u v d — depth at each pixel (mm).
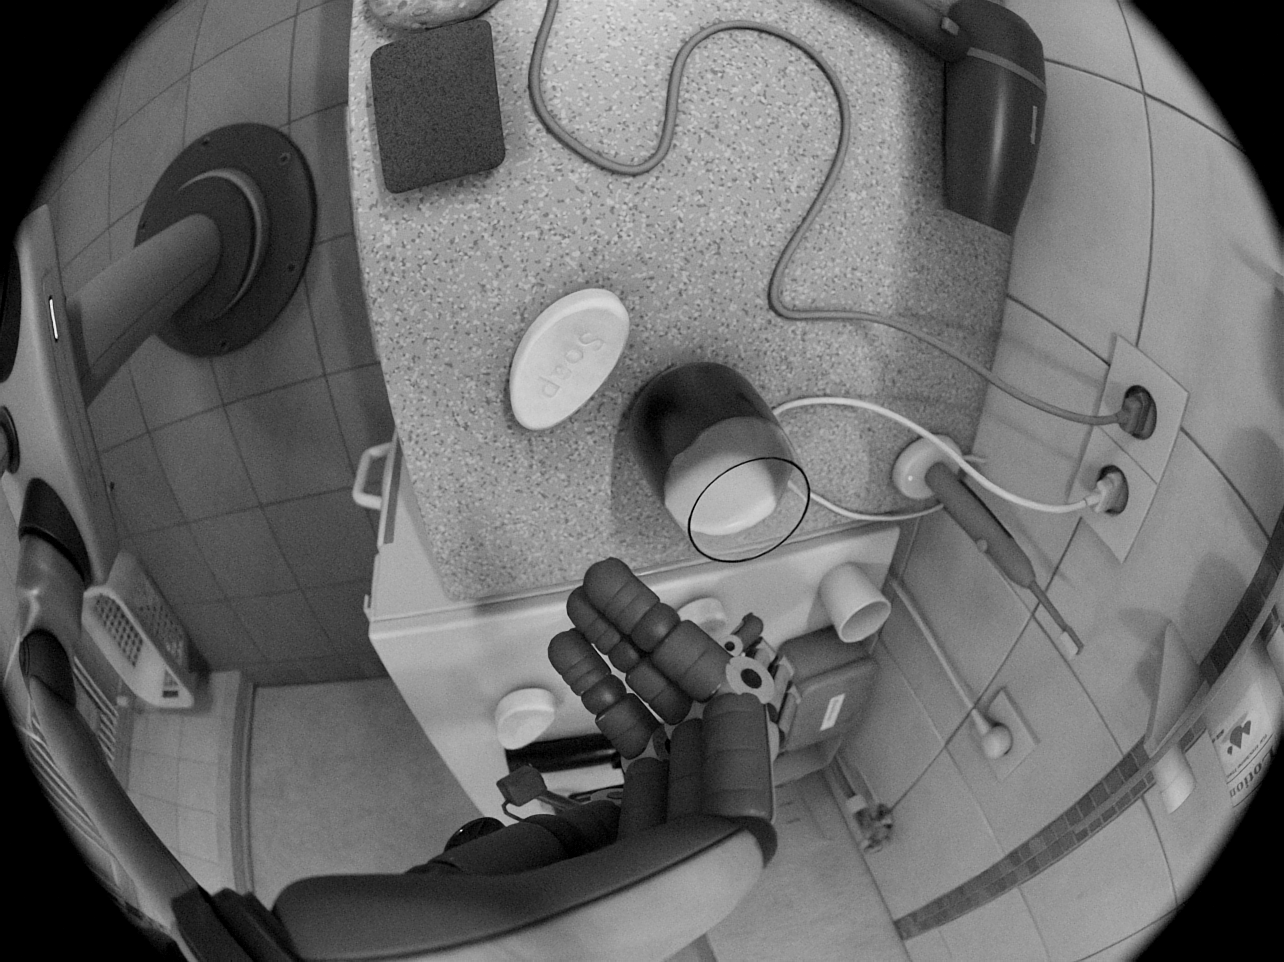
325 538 1378
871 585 556
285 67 686
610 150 299
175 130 628
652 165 305
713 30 256
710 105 293
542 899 78
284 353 1078
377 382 1194
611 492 441
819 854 852
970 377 472
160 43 382
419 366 345
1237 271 147
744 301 379
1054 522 423
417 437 373
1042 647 443
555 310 331
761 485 366
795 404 432
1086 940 231
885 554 597
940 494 476
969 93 261
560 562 468
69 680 257
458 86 226
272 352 1066
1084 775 354
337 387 1168
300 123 793
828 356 421
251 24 549
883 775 769
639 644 167
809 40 272
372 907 57
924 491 512
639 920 81
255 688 1605
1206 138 111
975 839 522
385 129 228
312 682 1669
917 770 674
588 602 184
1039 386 418
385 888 63
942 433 502
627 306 361
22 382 212
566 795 717
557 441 404
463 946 57
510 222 310
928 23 230
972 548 550
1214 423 217
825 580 582
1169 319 245
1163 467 275
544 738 633
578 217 319
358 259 400
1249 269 131
